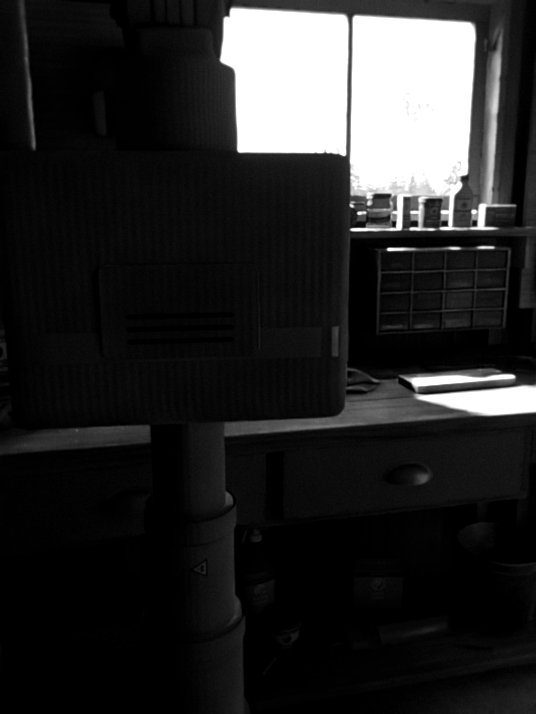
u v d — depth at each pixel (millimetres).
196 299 679
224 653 895
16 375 679
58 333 672
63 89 1516
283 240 678
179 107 753
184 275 672
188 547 858
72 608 1461
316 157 667
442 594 1828
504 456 1320
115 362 685
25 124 748
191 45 759
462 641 1629
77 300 668
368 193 1685
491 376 1463
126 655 1421
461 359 1717
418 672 1521
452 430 1246
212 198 661
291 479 1225
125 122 776
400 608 1758
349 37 1710
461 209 1738
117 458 1111
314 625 1694
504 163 1819
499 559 1811
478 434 1262
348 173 676
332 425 1199
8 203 641
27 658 1376
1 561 1610
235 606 953
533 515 2194
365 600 1753
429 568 2145
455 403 1331
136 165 647
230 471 1194
